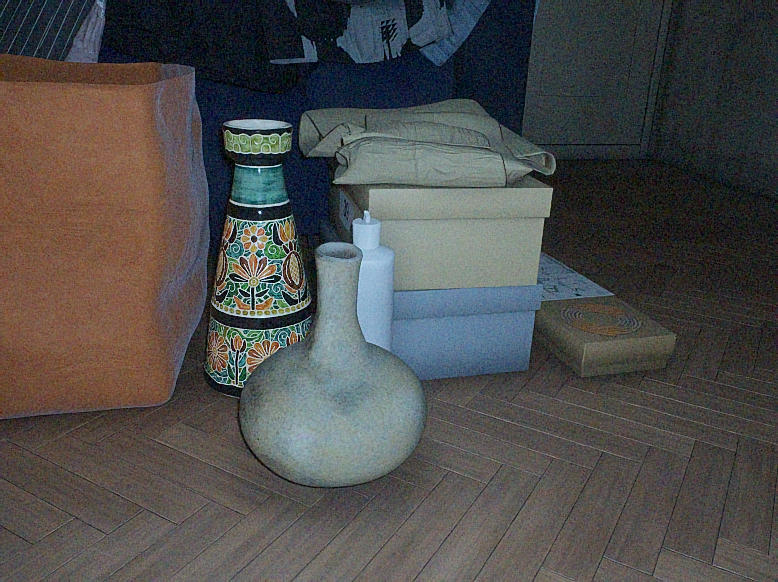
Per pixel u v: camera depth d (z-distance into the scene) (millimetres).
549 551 590
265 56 1056
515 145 895
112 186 693
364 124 1020
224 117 1095
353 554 576
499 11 1167
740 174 2087
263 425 611
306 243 1384
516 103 1233
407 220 784
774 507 658
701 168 2291
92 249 721
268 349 789
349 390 617
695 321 1086
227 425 751
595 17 2298
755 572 576
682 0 2337
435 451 721
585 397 843
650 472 703
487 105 1218
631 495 666
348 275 609
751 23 2015
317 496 645
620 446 745
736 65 2079
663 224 1647
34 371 714
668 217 1715
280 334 791
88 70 928
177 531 593
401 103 1165
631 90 2421
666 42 2390
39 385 722
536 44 2277
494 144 893
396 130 836
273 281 777
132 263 733
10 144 652
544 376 890
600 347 877
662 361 921
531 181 835
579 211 1734
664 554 592
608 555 587
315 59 1061
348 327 630
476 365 878
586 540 604
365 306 739
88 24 970
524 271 840
